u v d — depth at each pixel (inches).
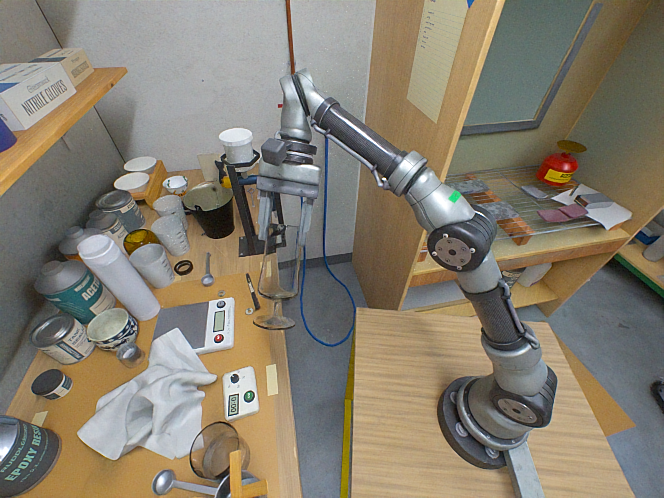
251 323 30.87
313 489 48.24
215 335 28.77
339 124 15.42
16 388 26.38
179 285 34.38
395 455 23.52
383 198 51.61
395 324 31.99
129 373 27.06
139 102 45.62
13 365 26.42
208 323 29.71
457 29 26.54
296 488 21.28
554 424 25.19
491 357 17.43
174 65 43.26
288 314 71.99
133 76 43.14
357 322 32.13
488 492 21.92
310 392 59.05
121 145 49.46
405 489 22.01
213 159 47.90
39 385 24.31
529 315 72.34
